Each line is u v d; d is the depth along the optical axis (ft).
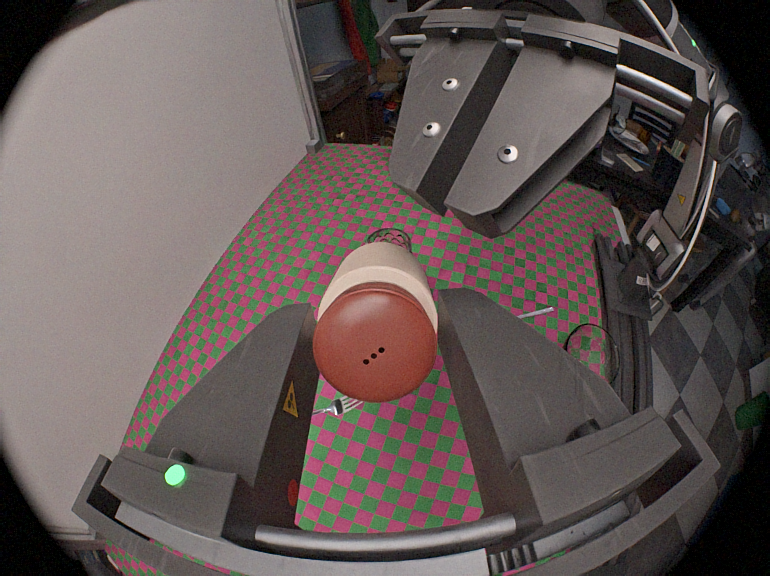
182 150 1.440
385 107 7.039
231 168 1.933
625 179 2.492
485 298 0.305
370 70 5.440
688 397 2.623
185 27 0.972
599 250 1.624
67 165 0.707
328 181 2.482
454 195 0.247
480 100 0.268
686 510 1.417
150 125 1.131
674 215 0.806
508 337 0.239
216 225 1.962
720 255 2.250
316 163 2.706
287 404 0.216
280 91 2.113
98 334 1.100
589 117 0.176
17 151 0.378
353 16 4.453
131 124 1.003
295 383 0.247
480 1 0.224
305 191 2.436
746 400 1.785
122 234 1.189
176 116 1.283
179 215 1.592
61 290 0.828
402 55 0.381
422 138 0.274
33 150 0.472
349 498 1.093
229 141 1.811
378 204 2.214
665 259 0.940
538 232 1.897
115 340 1.231
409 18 0.311
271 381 0.219
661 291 3.760
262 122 2.069
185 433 0.165
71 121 0.627
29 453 0.453
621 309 1.299
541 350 0.215
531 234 1.891
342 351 0.261
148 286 1.459
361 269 0.342
